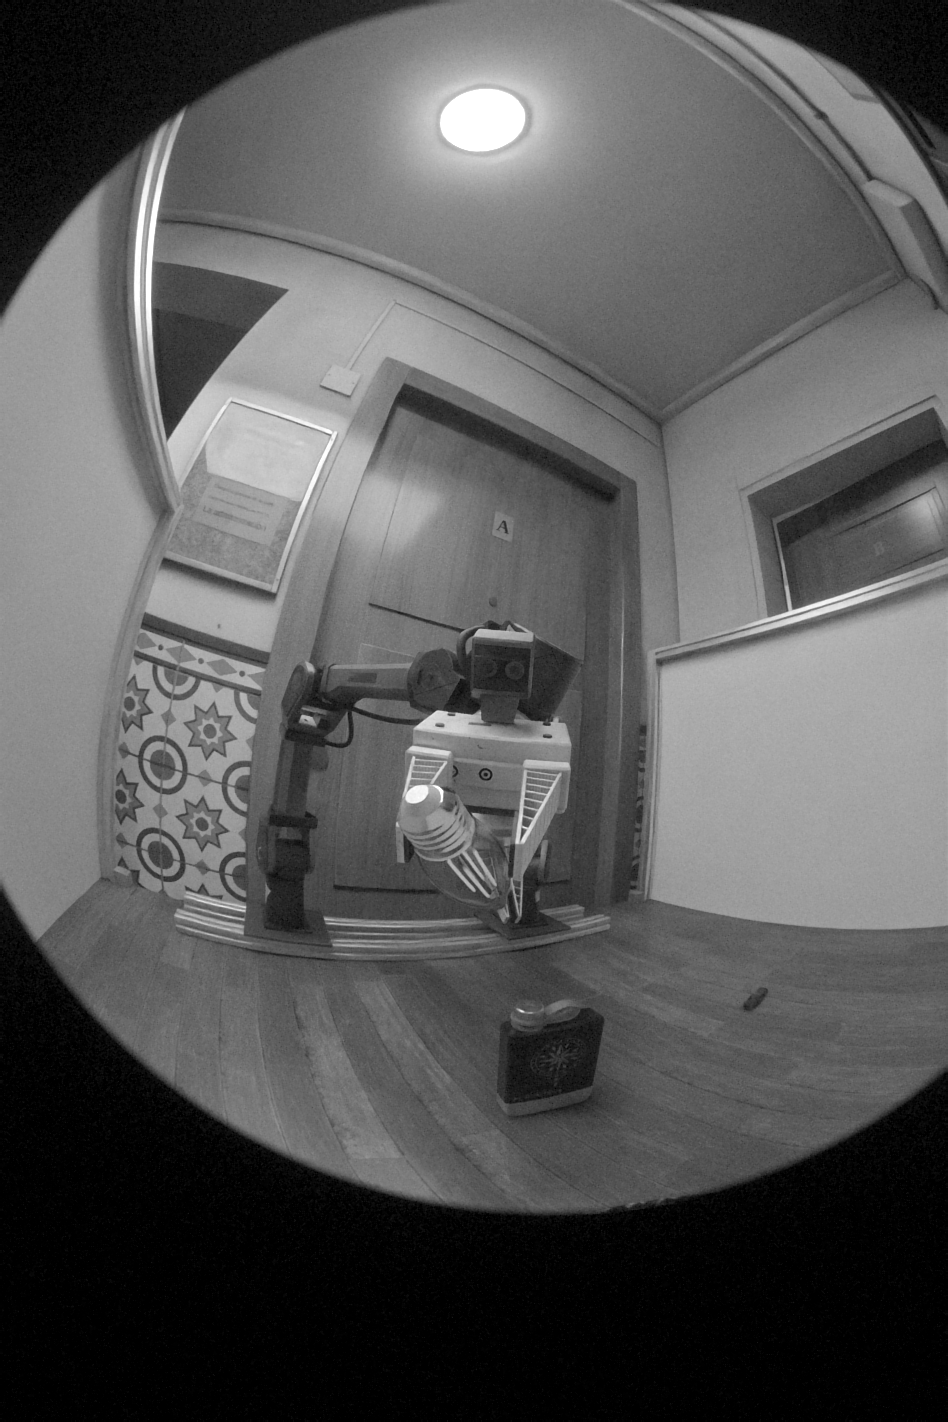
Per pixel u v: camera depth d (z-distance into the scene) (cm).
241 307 94.0
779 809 71.8
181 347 132.3
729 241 101.5
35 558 17.0
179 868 46.6
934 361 77.9
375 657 92.2
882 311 94.5
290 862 45.0
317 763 77.1
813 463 120.0
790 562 148.3
